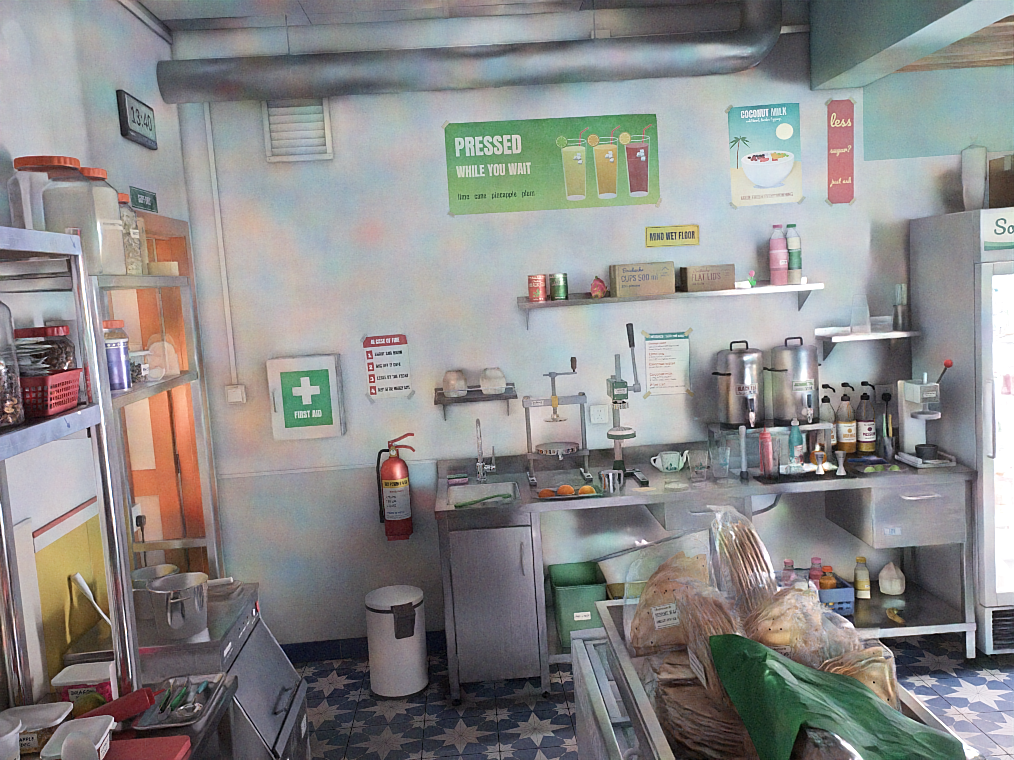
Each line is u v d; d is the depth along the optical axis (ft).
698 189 14.294
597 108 14.085
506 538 12.604
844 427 14.396
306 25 13.740
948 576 13.973
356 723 12.562
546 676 12.887
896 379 14.775
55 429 6.627
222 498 14.403
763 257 14.458
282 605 14.631
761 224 14.402
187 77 12.916
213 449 14.307
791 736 3.048
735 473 13.551
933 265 13.742
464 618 12.691
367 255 14.136
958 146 14.434
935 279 13.712
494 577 12.653
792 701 3.171
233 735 8.354
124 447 10.292
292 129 13.848
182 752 6.976
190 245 13.779
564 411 14.550
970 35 11.959
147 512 13.836
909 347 14.731
